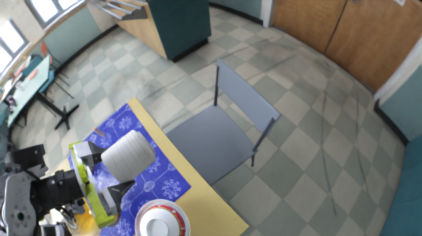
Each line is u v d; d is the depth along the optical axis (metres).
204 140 0.916
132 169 0.269
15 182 0.111
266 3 1.827
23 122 1.923
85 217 0.394
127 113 0.701
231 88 0.759
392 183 0.945
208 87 1.681
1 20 0.818
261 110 0.645
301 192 1.117
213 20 2.367
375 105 1.349
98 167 0.592
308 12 1.533
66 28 1.980
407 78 0.776
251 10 2.118
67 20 1.895
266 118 0.640
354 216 0.926
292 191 1.133
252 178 1.224
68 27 1.998
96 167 0.593
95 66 2.186
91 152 0.270
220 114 0.982
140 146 0.276
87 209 0.413
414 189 0.606
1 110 1.591
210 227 0.464
